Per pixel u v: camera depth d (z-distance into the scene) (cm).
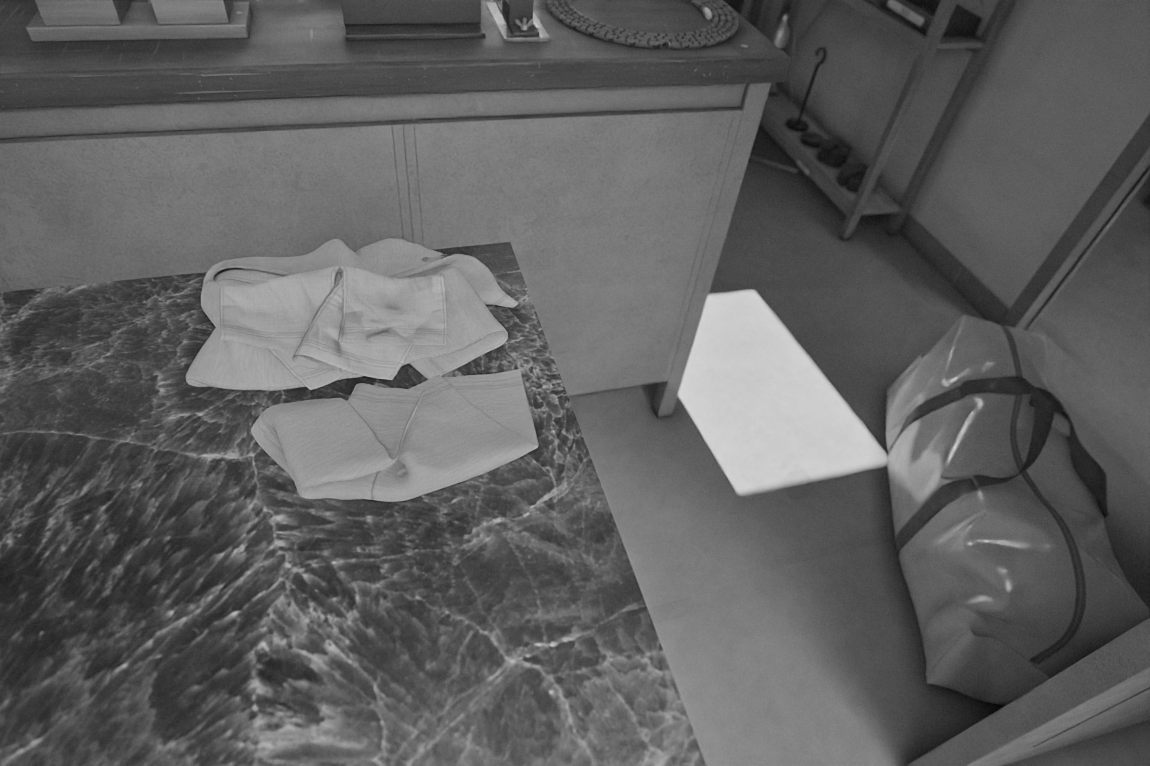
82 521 54.5
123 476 57.8
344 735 45.5
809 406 175.5
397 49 95.3
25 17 92.3
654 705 48.6
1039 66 180.1
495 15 106.2
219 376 65.0
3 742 43.3
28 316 69.8
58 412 61.8
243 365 65.6
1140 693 87.4
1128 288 226.8
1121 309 217.9
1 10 93.3
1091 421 180.7
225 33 92.5
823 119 269.5
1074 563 109.2
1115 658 76.9
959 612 119.1
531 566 55.4
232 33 92.7
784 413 173.0
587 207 116.8
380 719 46.4
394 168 102.2
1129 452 173.9
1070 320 211.3
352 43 95.5
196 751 44.0
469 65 94.1
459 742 45.8
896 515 145.1
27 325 68.9
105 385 64.4
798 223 236.2
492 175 107.5
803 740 118.6
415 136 99.5
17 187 89.6
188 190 96.1
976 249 207.6
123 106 87.2
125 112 87.8
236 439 61.5
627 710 48.2
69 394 63.3
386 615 51.5
